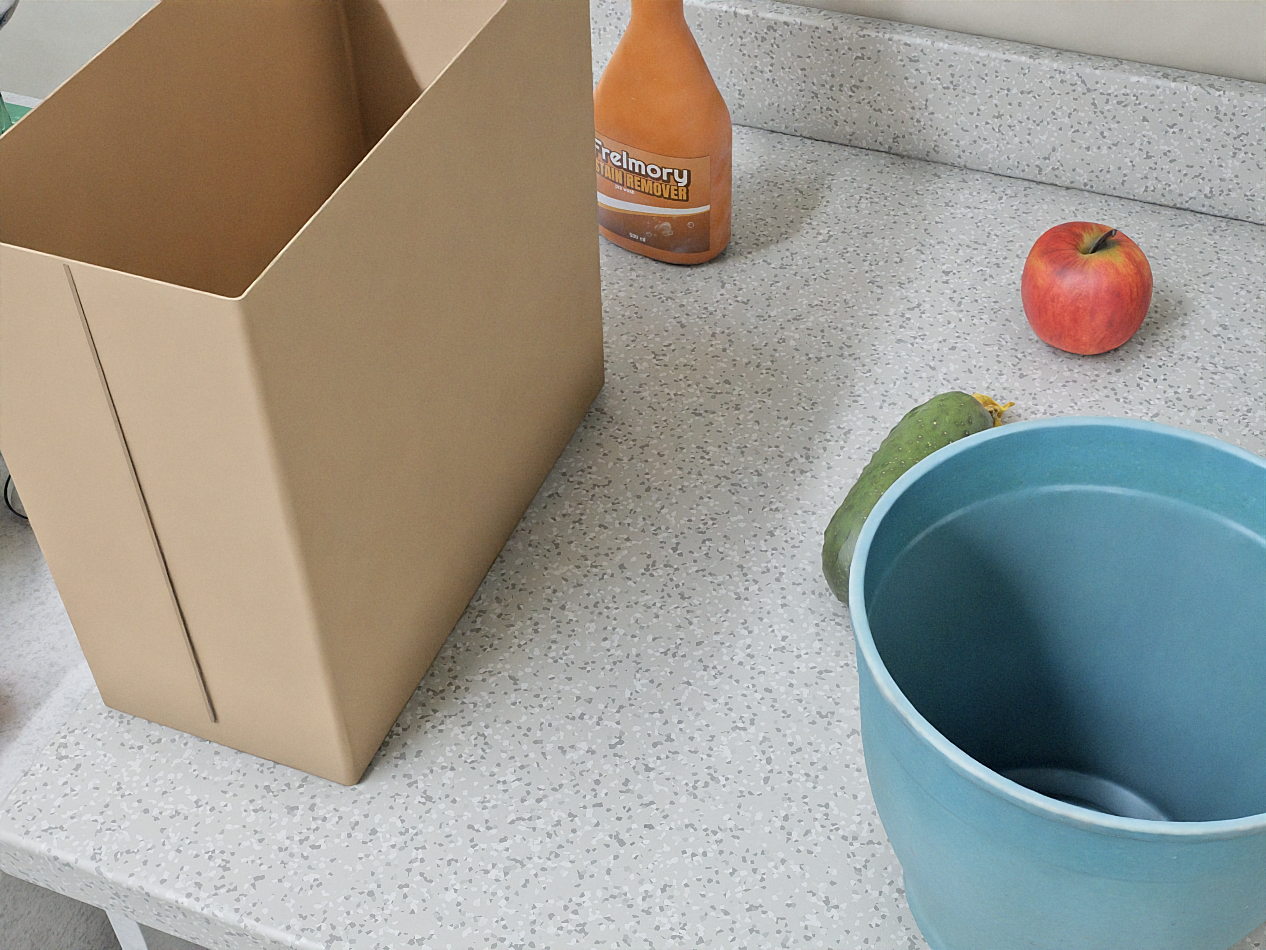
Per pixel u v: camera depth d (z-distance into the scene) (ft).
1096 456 2.060
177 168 2.318
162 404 1.912
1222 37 3.060
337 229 1.901
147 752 2.401
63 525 2.165
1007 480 2.070
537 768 2.362
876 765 1.900
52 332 1.899
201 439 1.928
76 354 1.910
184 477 1.992
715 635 2.525
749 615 2.551
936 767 1.730
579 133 2.525
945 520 2.058
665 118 2.963
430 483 2.325
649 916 2.190
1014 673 2.247
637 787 2.334
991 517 2.096
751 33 3.342
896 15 3.273
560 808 2.313
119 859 2.275
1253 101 3.048
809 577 2.602
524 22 2.239
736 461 2.790
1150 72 3.111
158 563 2.140
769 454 2.799
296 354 1.884
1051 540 2.142
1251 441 2.788
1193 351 2.953
